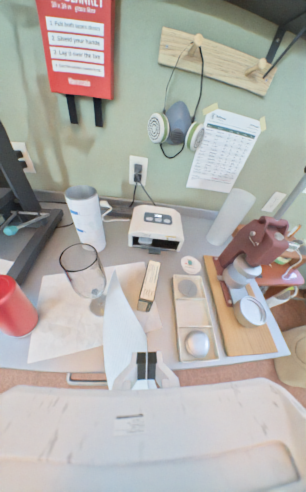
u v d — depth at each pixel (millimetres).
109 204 629
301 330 968
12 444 50
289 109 414
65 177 558
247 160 543
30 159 491
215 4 253
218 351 311
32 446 52
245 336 350
